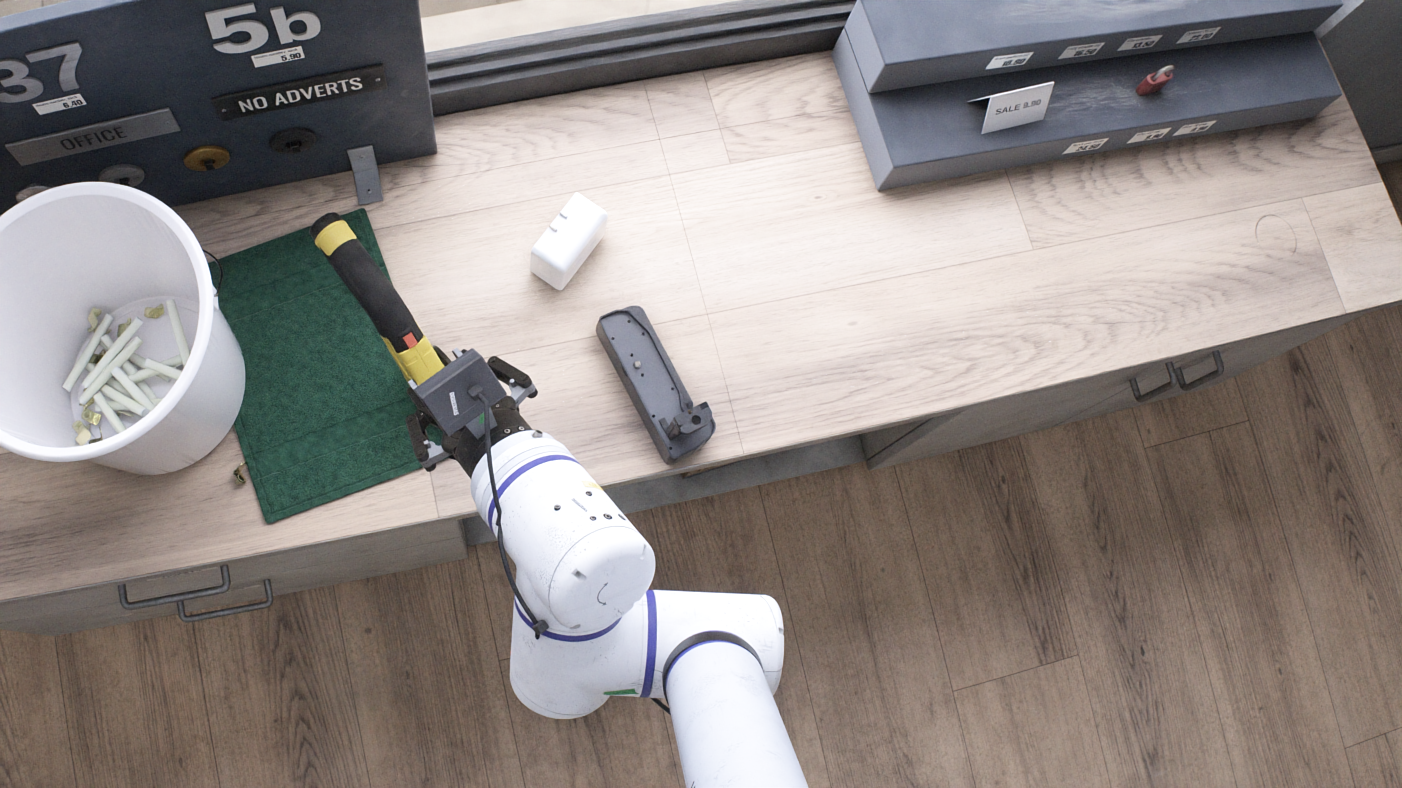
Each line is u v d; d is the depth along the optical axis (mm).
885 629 1876
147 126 1176
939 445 1747
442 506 1284
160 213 1092
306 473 1290
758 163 1402
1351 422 1977
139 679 1847
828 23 1397
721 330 1343
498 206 1384
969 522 1926
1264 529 1920
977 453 1960
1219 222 1389
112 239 1198
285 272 1355
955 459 1957
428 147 1375
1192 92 1363
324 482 1287
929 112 1347
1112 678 1850
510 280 1358
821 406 1318
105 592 1419
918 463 1955
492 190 1390
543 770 1814
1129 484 1944
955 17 1306
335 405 1311
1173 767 1805
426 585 1896
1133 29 1308
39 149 1166
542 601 974
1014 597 1890
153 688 1844
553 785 1807
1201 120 1366
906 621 1880
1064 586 1895
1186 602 1885
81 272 1238
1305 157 1418
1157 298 1358
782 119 1420
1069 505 1934
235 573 1473
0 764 1803
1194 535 1918
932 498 1938
